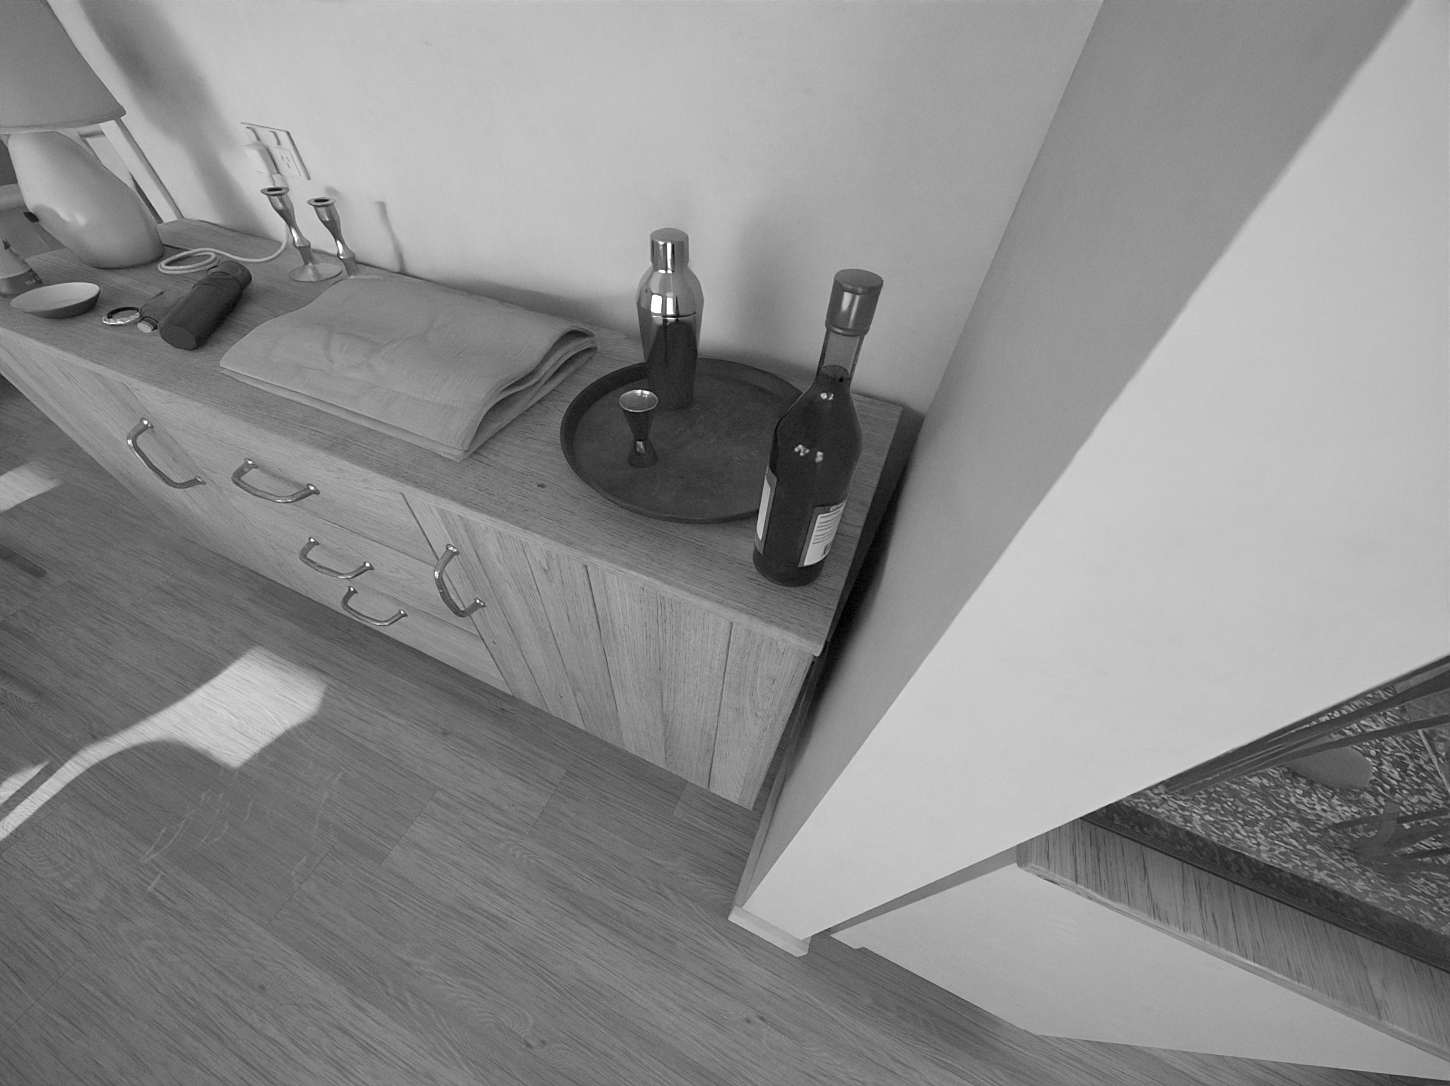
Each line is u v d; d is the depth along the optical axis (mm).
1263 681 171
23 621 1329
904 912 666
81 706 1190
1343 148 91
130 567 1458
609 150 715
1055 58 495
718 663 608
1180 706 193
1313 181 95
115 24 905
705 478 636
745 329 815
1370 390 112
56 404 982
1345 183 94
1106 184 220
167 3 836
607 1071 837
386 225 965
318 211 864
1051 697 218
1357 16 91
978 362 418
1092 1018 649
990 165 566
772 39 568
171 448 883
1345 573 139
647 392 606
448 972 909
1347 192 94
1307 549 138
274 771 1116
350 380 686
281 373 706
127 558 1479
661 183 717
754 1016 890
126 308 856
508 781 1126
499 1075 828
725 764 837
